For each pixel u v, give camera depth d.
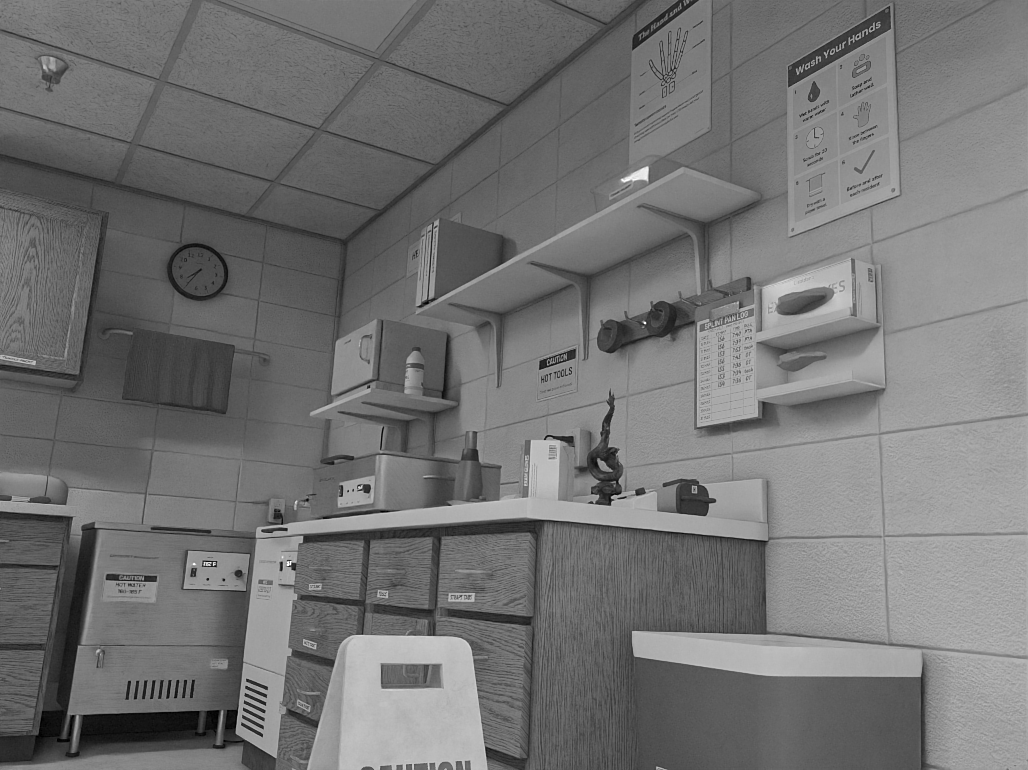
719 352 2.222
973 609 1.617
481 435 3.267
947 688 1.636
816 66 2.130
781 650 1.471
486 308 3.198
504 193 3.399
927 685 1.669
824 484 1.931
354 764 1.252
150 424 4.240
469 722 1.363
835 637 1.852
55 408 4.048
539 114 3.258
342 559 2.579
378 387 3.425
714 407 2.208
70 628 3.736
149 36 3.119
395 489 2.502
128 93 3.502
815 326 1.887
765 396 1.975
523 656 1.711
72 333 3.828
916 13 1.919
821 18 2.148
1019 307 1.628
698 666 1.587
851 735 1.530
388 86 3.346
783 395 1.944
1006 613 1.567
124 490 4.138
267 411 4.532
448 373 3.578
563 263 2.719
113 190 4.325
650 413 2.464
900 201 1.877
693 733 1.580
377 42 3.078
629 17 2.851
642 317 2.531
